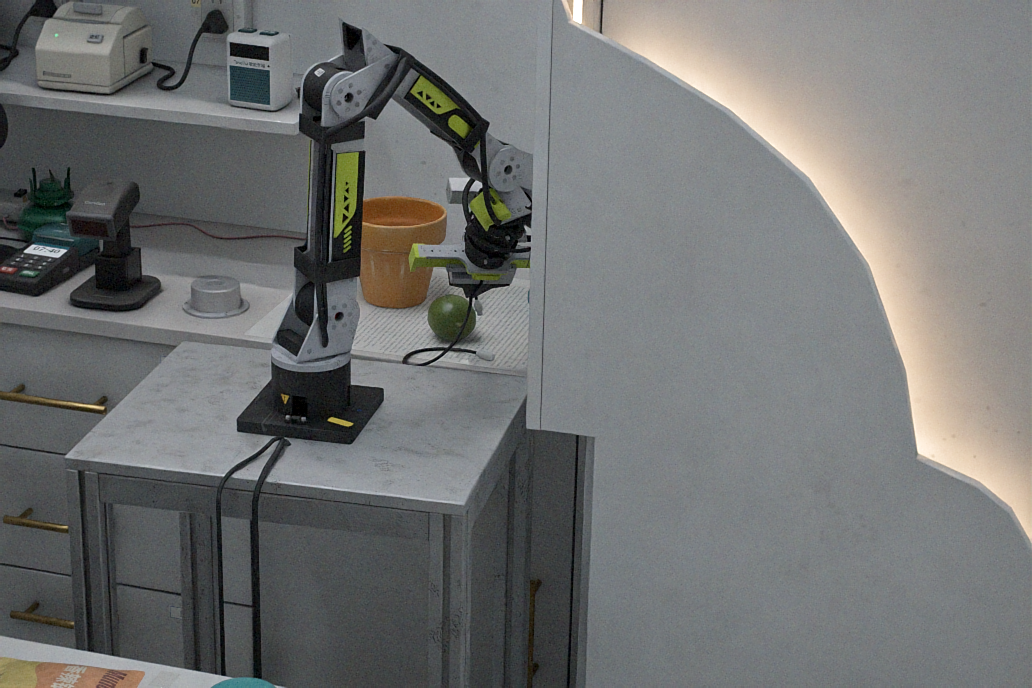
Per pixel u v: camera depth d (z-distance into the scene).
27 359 2.996
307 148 3.249
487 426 2.555
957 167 2.300
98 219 2.890
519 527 2.736
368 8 3.142
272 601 3.018
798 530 2.438
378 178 3.233
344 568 2.964
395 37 3.146
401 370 2.713
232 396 2.621
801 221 2.310
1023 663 2.415
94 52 3.039
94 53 3.039
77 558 2.491
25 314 2.961
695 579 2.498
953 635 2.428
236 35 2.982
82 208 2.906
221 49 3.234
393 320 2.951
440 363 2.808
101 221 2.890
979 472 2.413
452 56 3.131
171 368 2.701
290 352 2.523
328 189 2.431
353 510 2.391
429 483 2.402
